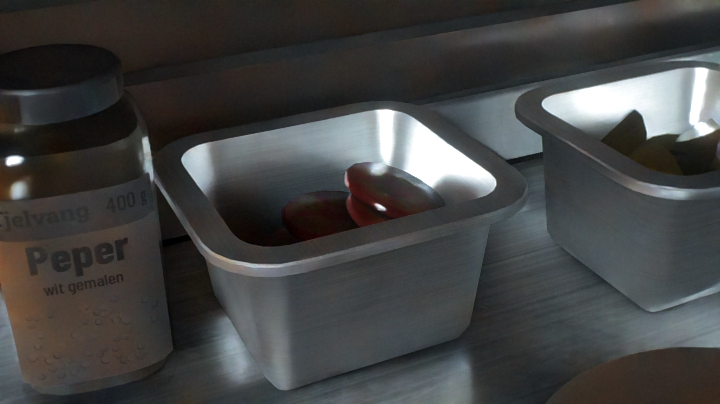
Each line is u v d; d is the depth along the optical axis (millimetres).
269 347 469
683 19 742
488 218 457
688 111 643
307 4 597
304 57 618
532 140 723
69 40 542
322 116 568
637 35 729
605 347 524
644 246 523
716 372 478
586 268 598
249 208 560
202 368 514
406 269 475
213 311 562
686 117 645
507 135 710
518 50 685
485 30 669
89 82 422
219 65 595
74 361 466
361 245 432
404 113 571
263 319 459
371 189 510
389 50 639
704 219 512
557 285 581
